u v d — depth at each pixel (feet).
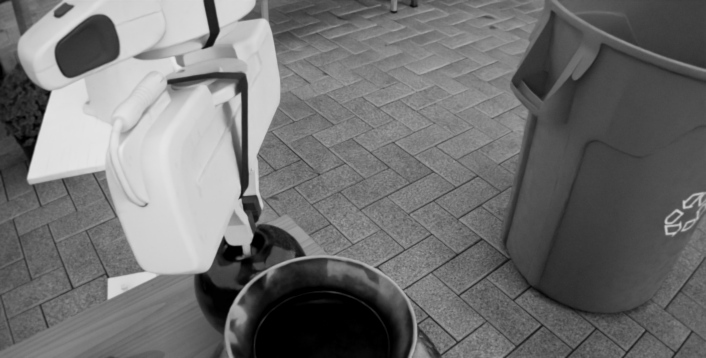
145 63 2.634
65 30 0.712
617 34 4.679
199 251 0.825
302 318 1.166
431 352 0.969
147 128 0.779
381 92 7.495
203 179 0.864
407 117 7.024
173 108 0.831
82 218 5.394
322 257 0.923
